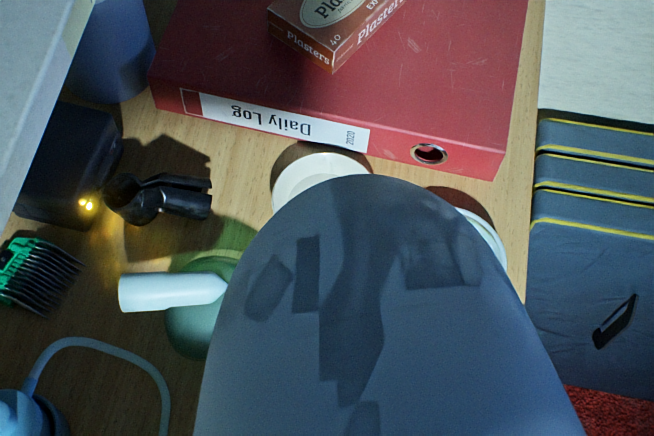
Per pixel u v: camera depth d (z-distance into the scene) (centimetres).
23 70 28.8
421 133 67.4
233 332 17.3
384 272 17.4
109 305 64.7
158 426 60.7
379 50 71.6
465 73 70.8
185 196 65.2
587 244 100.6
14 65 28.8
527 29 79.6
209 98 69.5
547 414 14.0
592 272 107.3
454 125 68.0
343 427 13.0
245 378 15.4
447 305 15.9
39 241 65.7
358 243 19.0
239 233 68.1
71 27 30.4
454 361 14.2
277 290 18.0
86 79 69.9
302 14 69.2
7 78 28.6
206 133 72.5
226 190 69.9
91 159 64.3
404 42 72.2
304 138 71.7
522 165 72.5
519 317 16.5
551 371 15.6
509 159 72.7
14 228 67.4
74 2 30.5
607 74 100.2
